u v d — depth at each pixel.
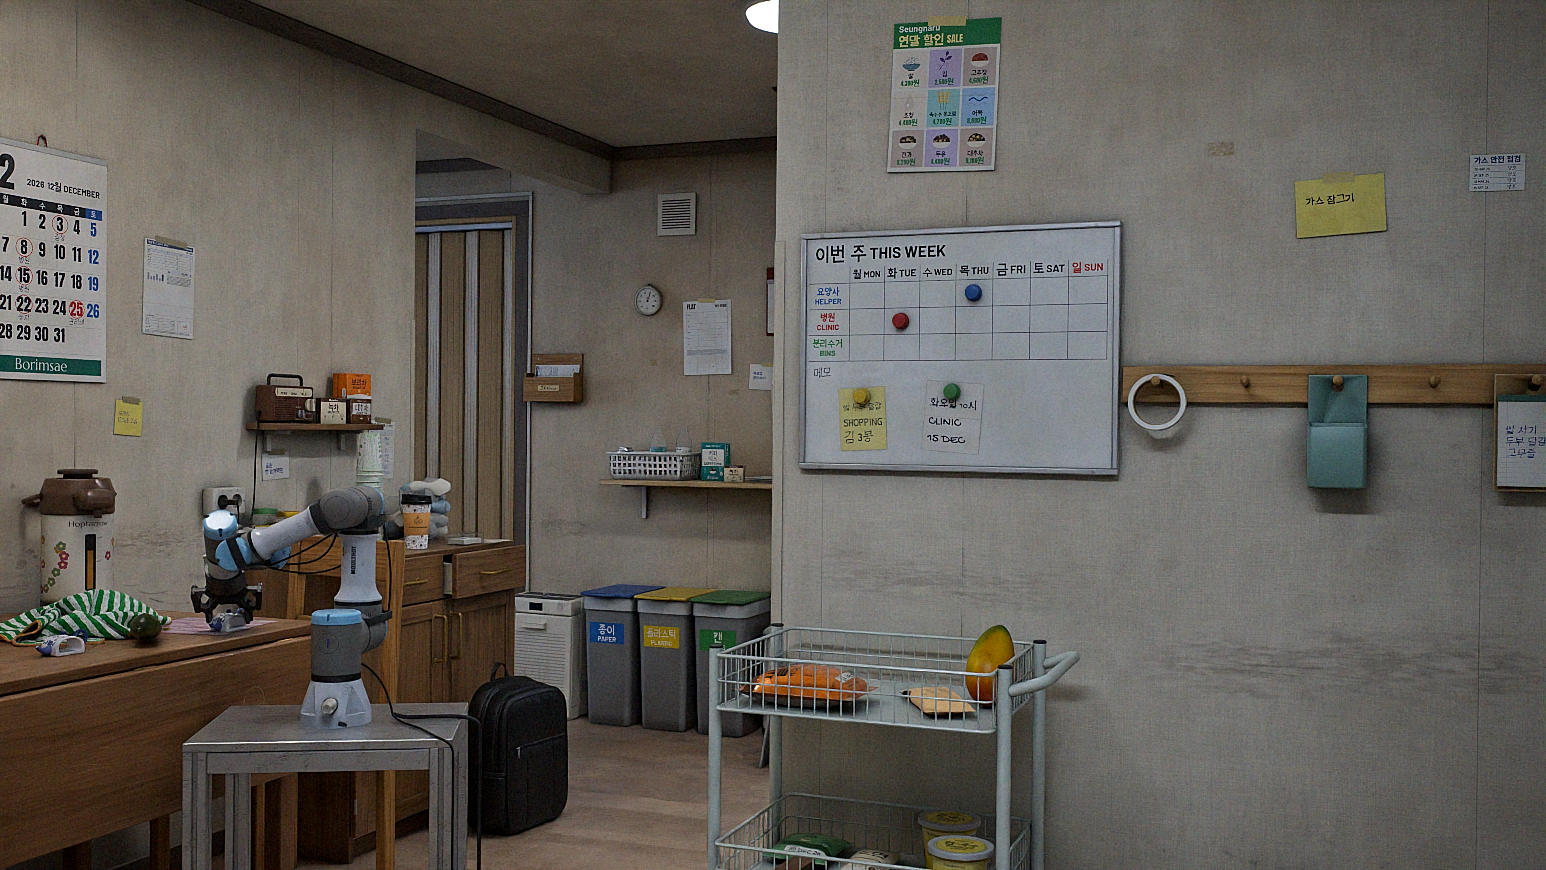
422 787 4.025
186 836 2.457
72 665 2.513
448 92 4.749
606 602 5.493
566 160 5.521
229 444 3.849
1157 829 2.340
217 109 3.791
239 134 3.869
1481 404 2.161
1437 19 2.181
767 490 5.621
